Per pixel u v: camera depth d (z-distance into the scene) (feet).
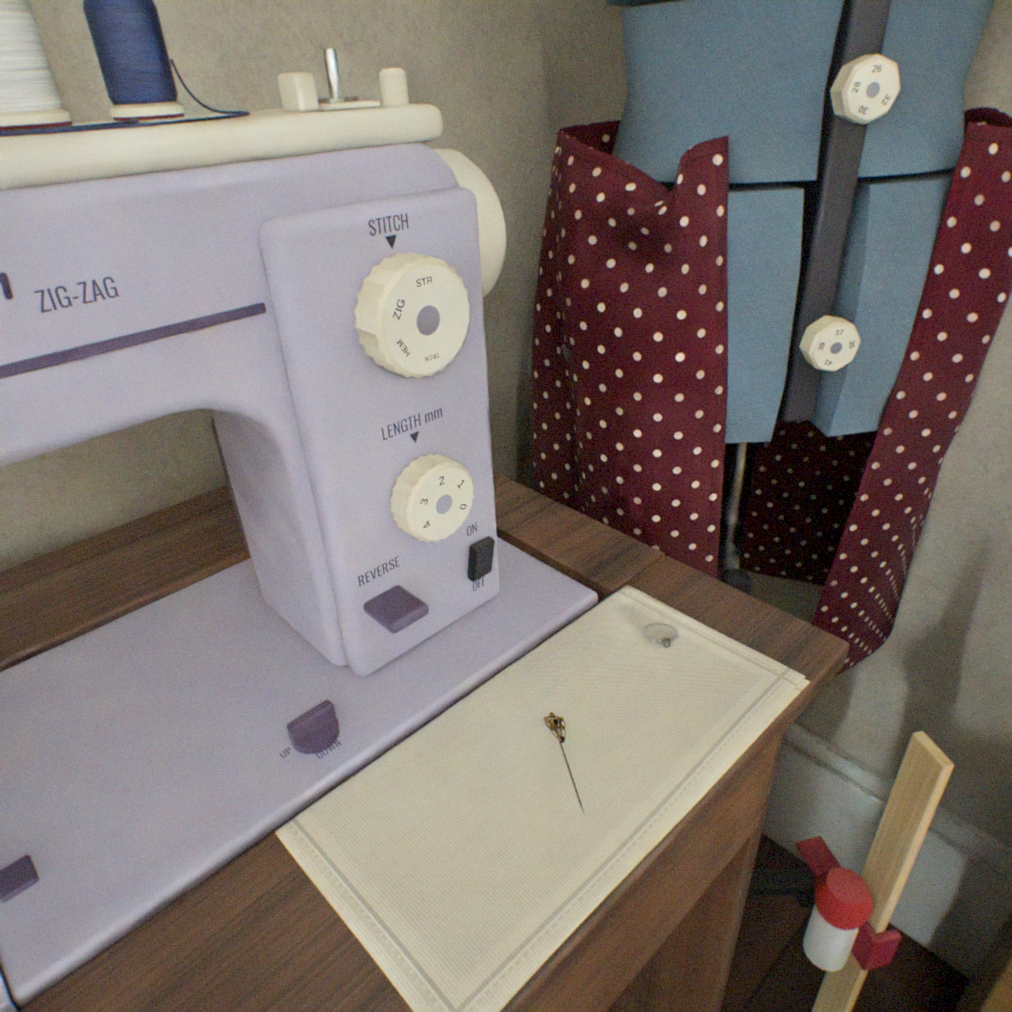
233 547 1.657
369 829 1.017
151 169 0.817
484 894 0.930
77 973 0.874
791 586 3.051
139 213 0.813
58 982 0.890
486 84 2.158
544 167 2.429
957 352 1.688
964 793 2.829
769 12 1.382
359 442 1.080
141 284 0.840
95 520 1.818
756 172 1.520
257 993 0.846
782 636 1.329
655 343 1.619
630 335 1.639
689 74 1.498
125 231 0.809
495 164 2.285
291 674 1.301
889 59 1.442
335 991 0.845
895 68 1.364
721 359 1.653
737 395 1.708
